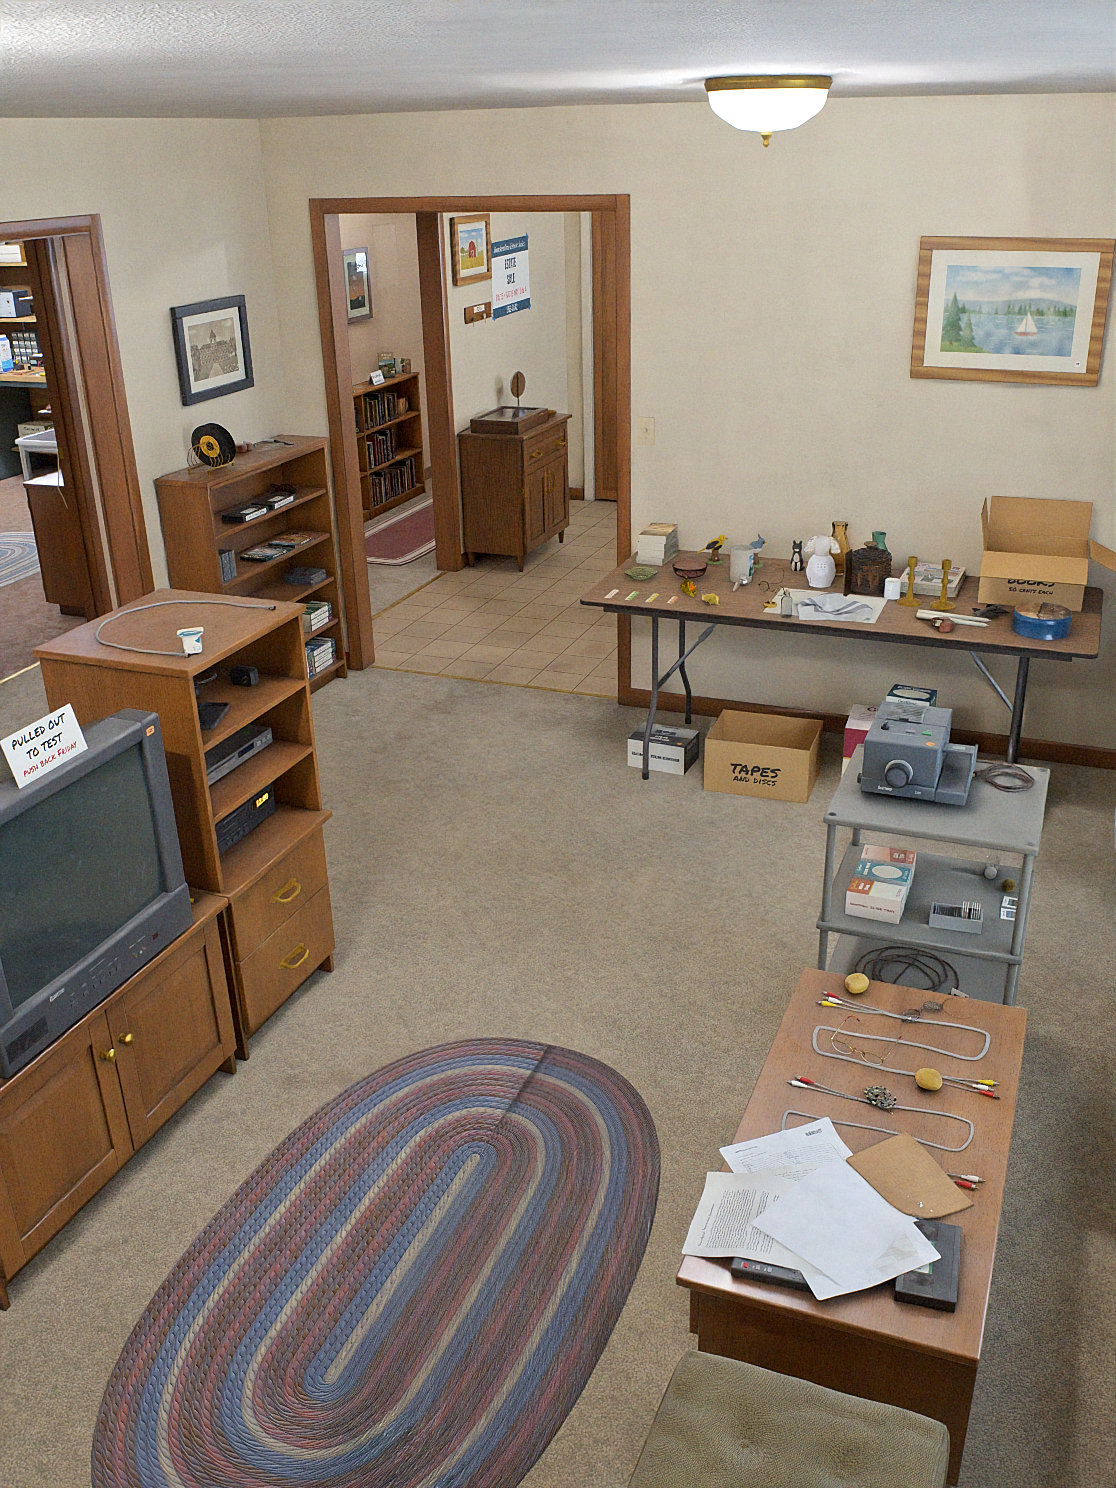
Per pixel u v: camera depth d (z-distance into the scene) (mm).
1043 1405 2604
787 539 5367
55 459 10806
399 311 9335
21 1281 2955
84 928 2917
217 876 3404
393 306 9248
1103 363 4676
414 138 5280
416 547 8335
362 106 4455
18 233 4363
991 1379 2665
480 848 4759
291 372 5909
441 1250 3013
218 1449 2550
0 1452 2552
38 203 4439
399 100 4039
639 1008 3860
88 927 2930
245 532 5790
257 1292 2907
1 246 9921
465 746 5573
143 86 2804
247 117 5253
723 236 4991
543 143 5100
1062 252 4566
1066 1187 3154
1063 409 4787
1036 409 4821
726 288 5063
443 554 7834
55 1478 2501
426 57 2230
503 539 7761
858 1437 2078
